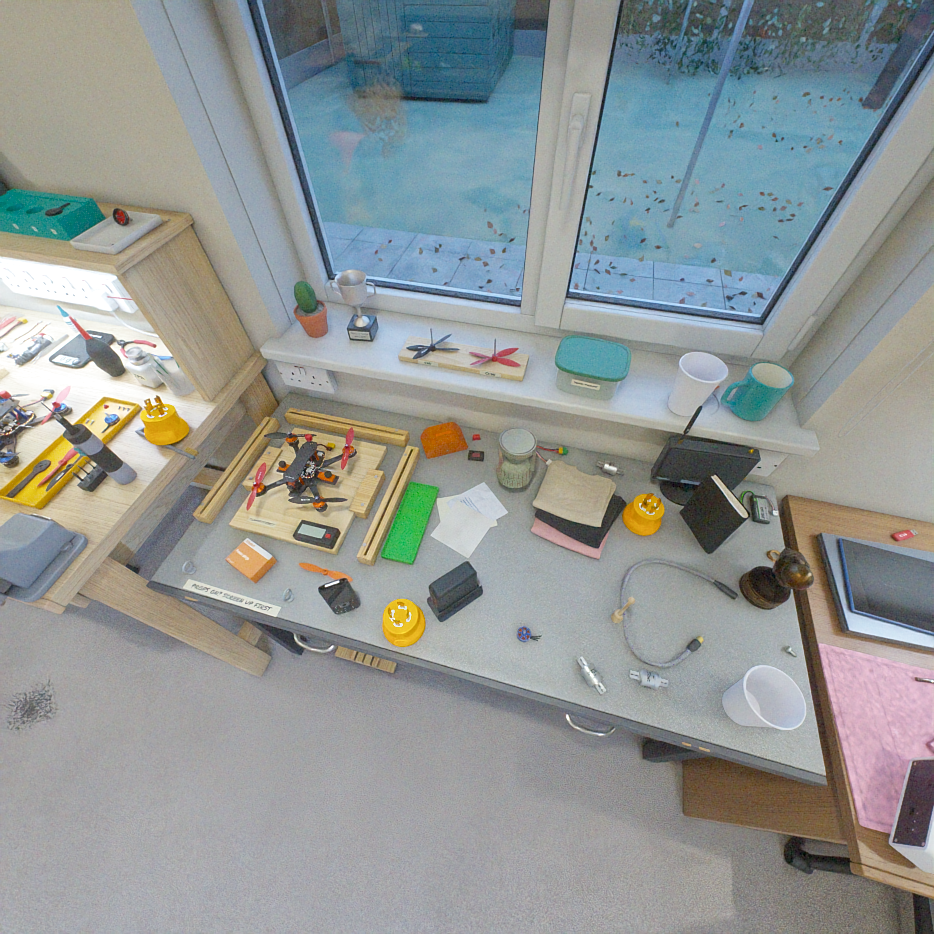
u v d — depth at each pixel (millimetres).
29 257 772
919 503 953
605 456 1085
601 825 1242
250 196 888
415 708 1424
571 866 1191
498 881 1174
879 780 701
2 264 1087
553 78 688
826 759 777
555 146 758
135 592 922
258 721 1406
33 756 1355
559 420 1042
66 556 768
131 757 1351
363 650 817
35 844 1230
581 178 767
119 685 1474
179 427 930
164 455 922
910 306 658
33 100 759
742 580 873
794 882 1167
